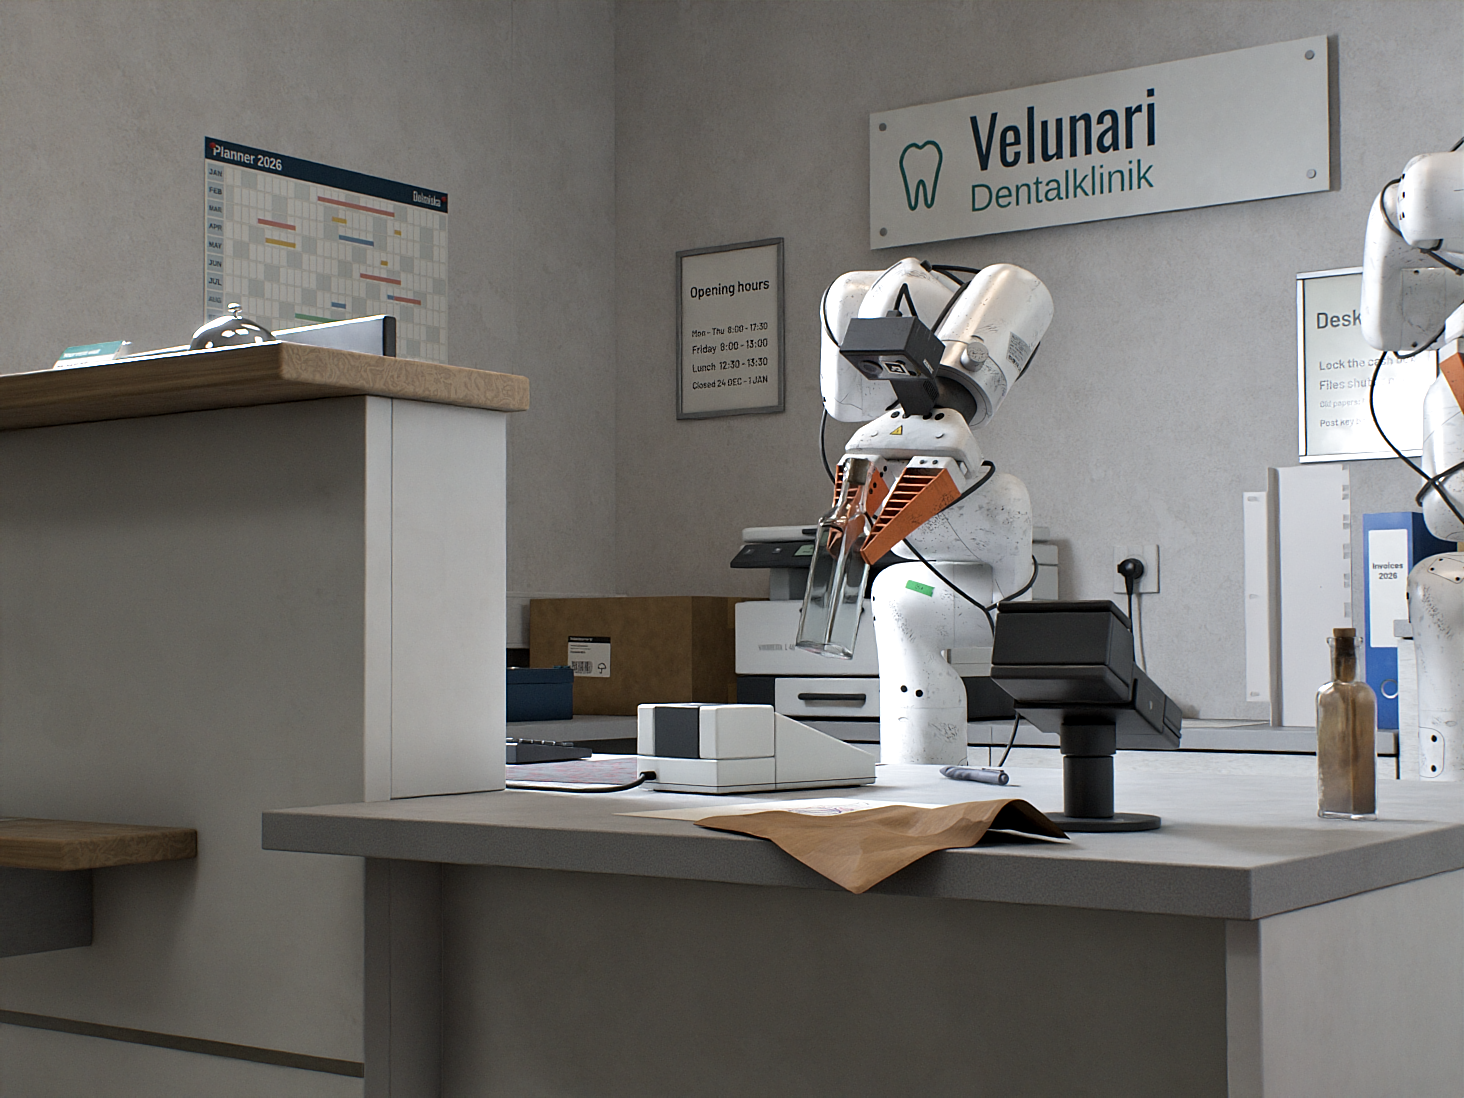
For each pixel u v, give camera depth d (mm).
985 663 3708
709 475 4449
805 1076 1629
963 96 4129
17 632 2055
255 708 1861
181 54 3698
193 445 1918
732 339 4418
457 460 1881
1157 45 3899
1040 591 3870
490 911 1818
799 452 4321
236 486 1884
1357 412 3656
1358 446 3653
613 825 1530
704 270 4465
